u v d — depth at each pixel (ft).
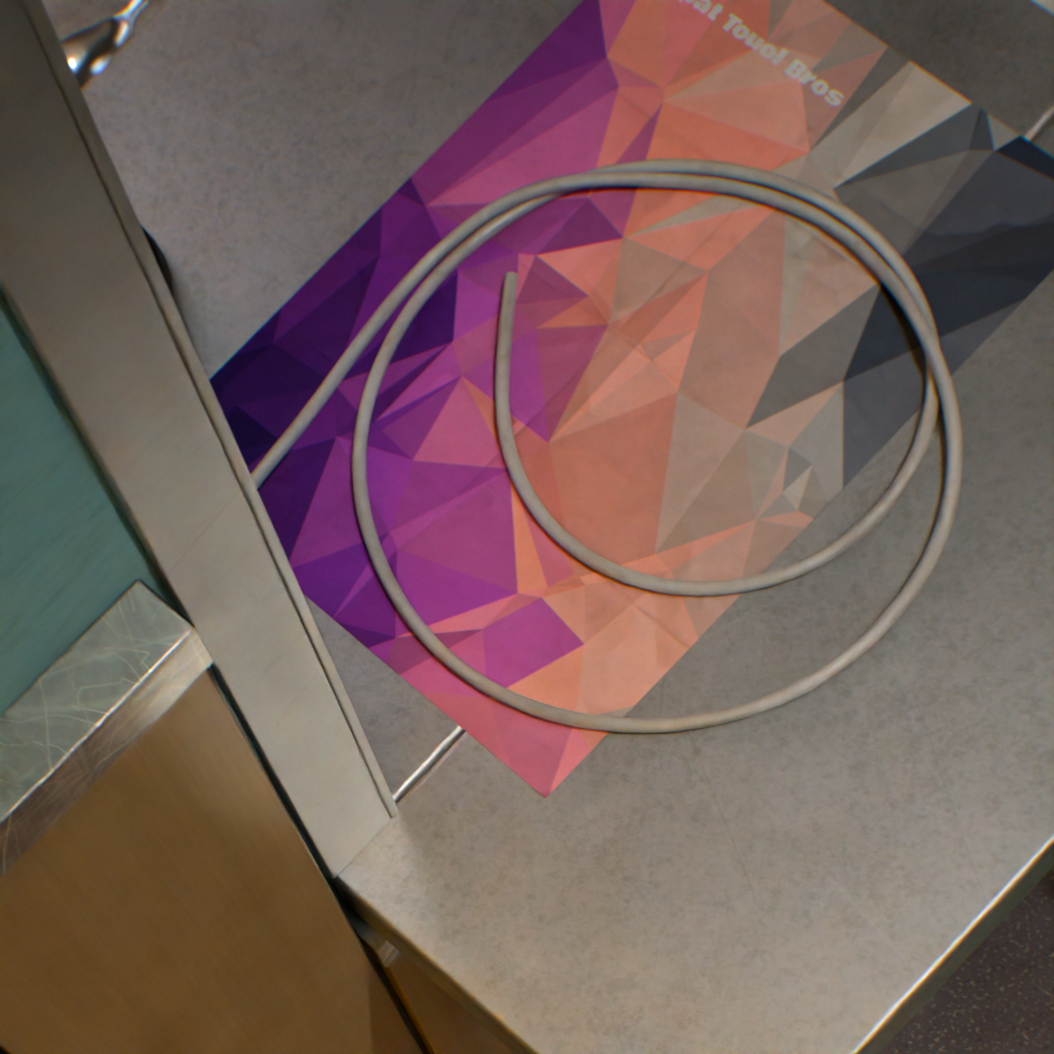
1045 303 3.004
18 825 2.119
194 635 2.130
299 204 3.202
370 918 2.930
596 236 3.122
